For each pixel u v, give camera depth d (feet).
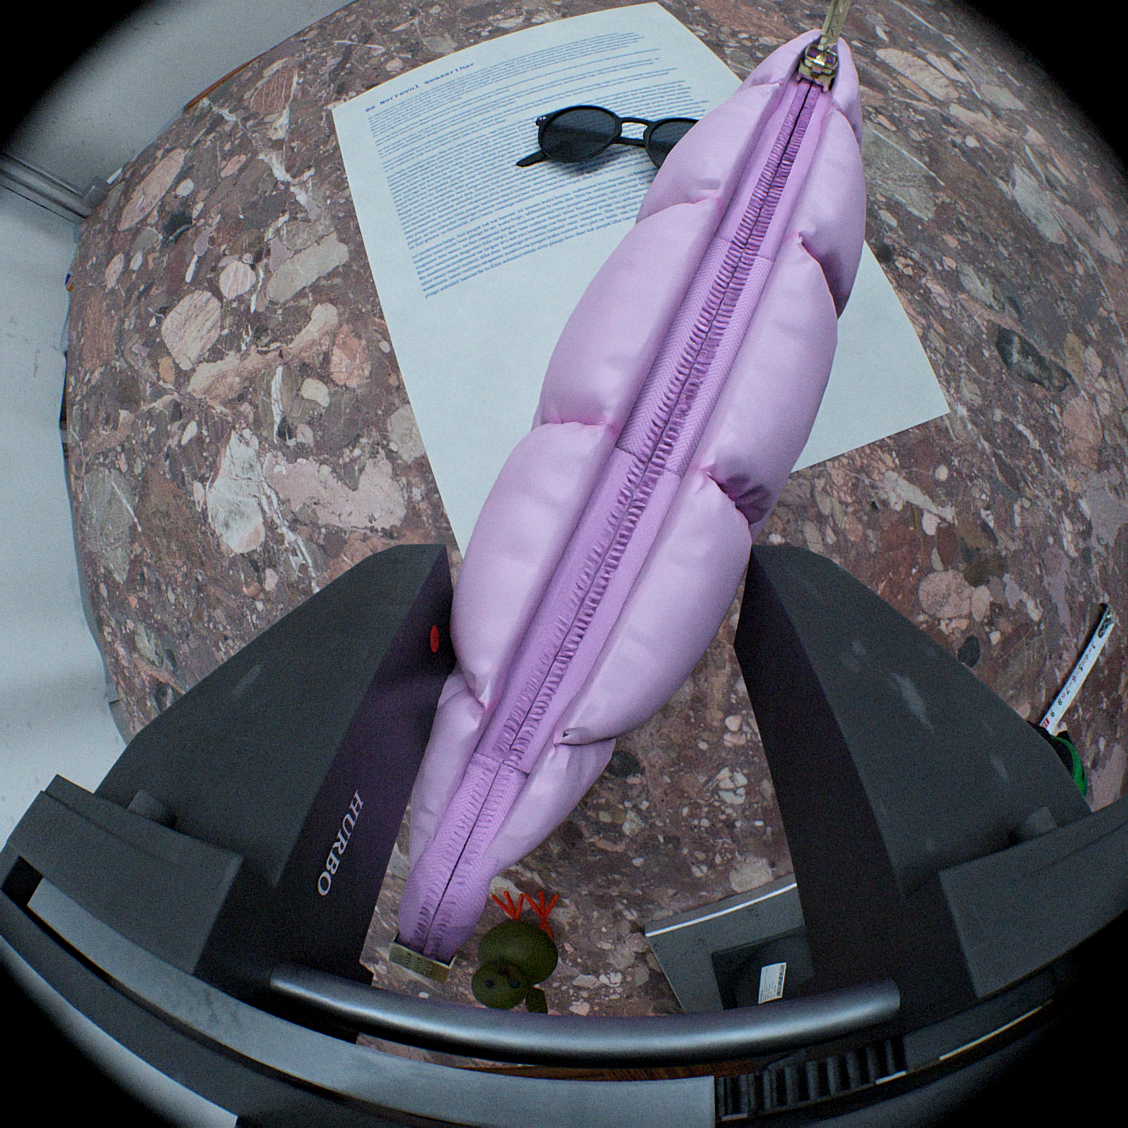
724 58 0.772
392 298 0.882
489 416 0.860
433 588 0.297
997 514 0.734
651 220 0.262
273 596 0.928
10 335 0.830
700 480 0.247
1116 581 0.673
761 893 0.780
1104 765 0.669
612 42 0.806
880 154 0.734
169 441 0.970
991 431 0.731
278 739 0.175
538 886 0.867
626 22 0.798
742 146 0.239
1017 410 0.717
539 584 0.260
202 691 0.197
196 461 0.956
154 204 1.004
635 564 0.285
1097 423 0.674
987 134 0.669
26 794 0.627
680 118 0.713
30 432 0.929
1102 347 0.656
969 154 0.689
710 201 0.242
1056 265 0.669
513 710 0.296
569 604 0.284
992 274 0.709
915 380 0.754
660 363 0.280
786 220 0.266
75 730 0.881
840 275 0.266
